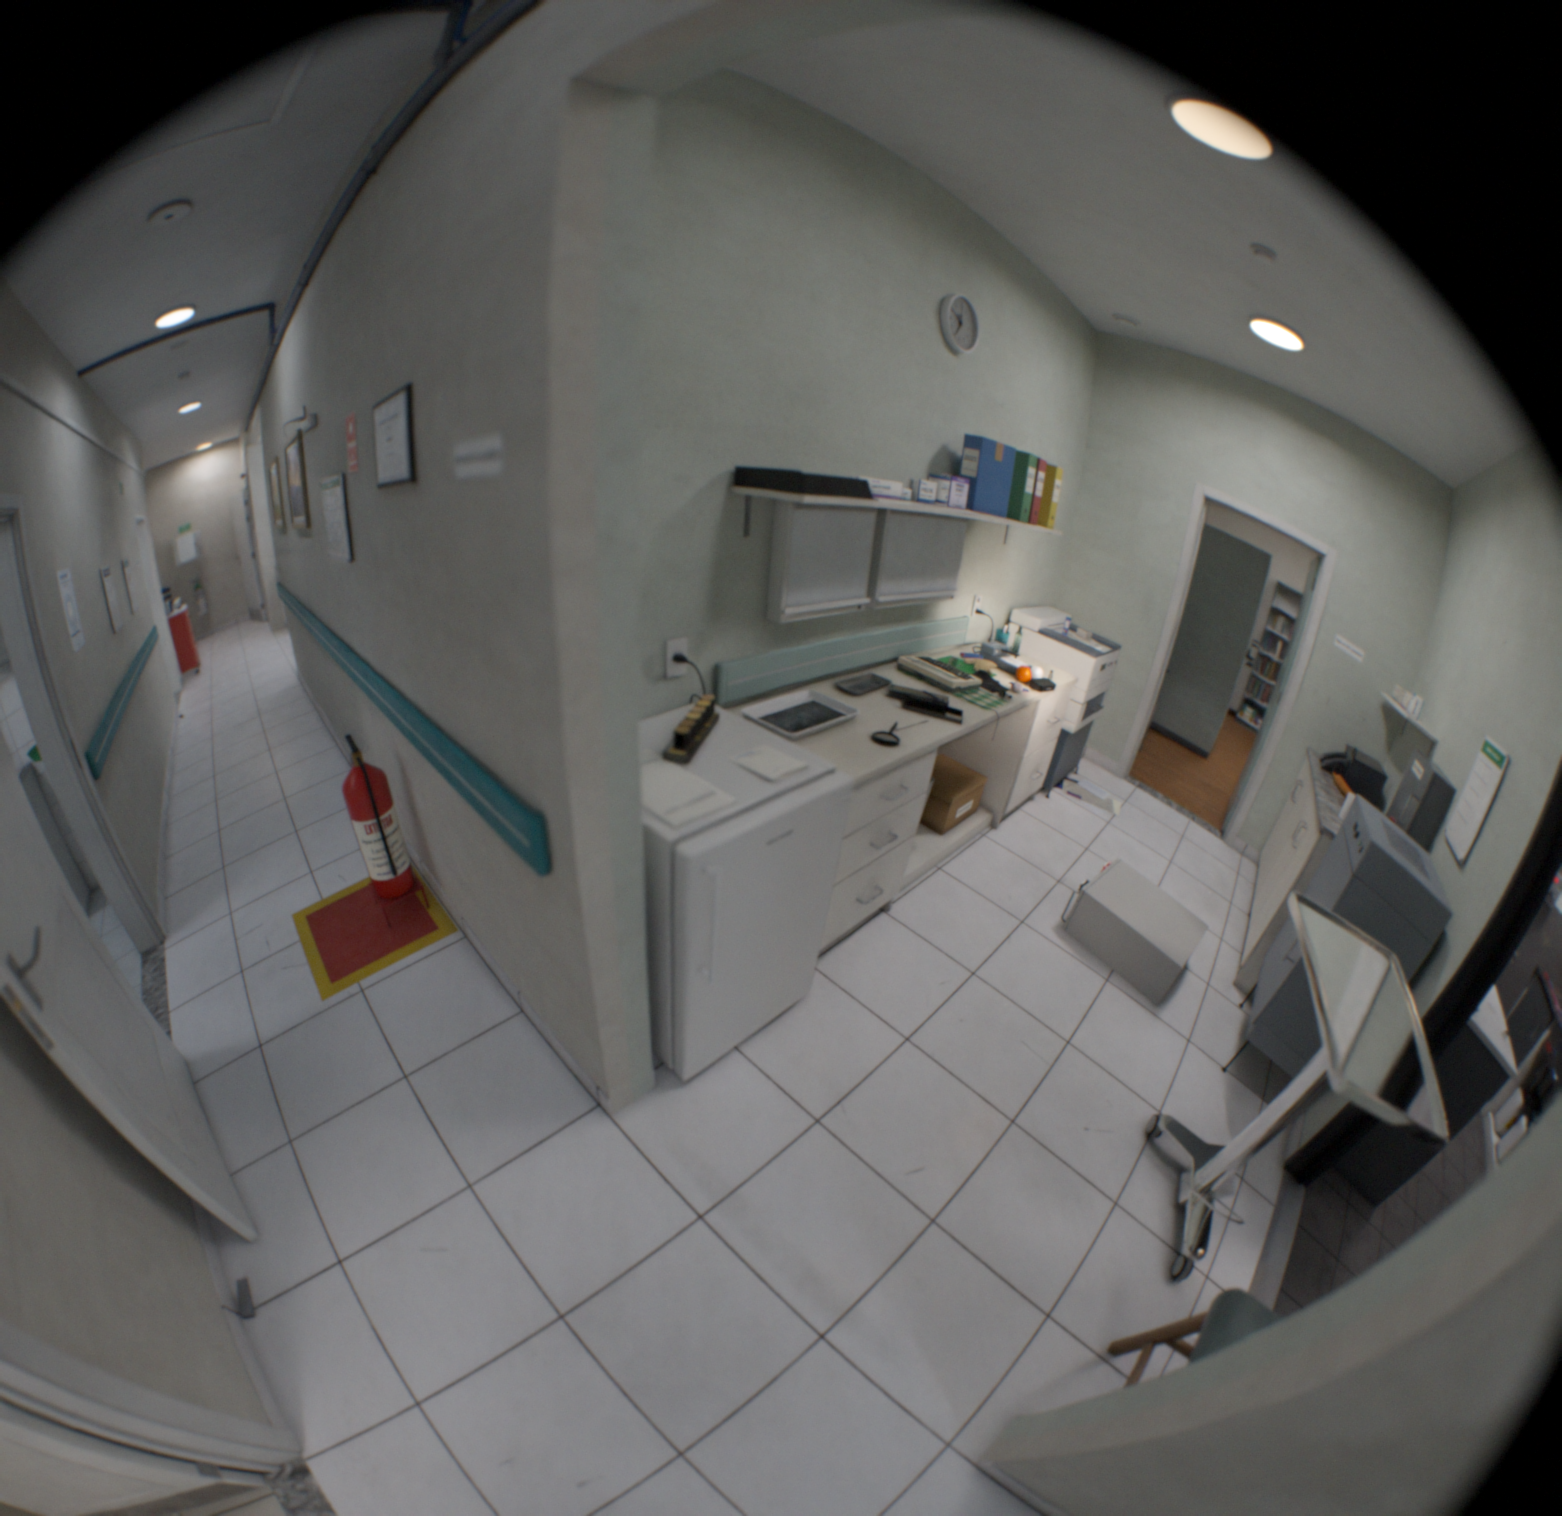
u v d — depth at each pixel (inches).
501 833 51.71
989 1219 58.74
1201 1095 68.77
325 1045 72.06
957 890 100.92
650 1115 68.67
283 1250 50.82
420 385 33.03
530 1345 48.19
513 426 27.29
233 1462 26.51
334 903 92.75
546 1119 67.44
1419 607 51.49
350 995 78.74
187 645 192.42
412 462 38.66
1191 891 105.26
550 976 62.85
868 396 60.25
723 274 39.13
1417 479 34.03
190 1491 22.38
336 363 45.87
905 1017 80.38
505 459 29.39
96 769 64.60
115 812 73.68
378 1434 38.42
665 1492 38.15
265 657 206.39
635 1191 61.60
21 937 27.08
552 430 25.43
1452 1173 44.72
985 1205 60.06
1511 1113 38.34
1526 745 18.13
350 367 42.77
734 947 61.41
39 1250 18.71
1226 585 128.76
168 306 36.54
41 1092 28.37
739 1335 50.32
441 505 38.35
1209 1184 52.65
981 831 114.64
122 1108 34.83
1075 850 112.72
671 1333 50.29
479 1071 71.56
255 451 177.12
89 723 66.06
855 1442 41.73
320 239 32.62
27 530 34.42
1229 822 121.64
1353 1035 31.01
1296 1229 49.94
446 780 59.40
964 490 74.78
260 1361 40.65
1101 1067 73.60
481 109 11.18
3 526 28.53
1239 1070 71.39
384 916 90.96
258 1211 53.50
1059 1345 46.73
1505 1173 5.87
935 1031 78.65
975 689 90.51
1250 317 33.45
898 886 91.52
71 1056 29.07
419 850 94.27
